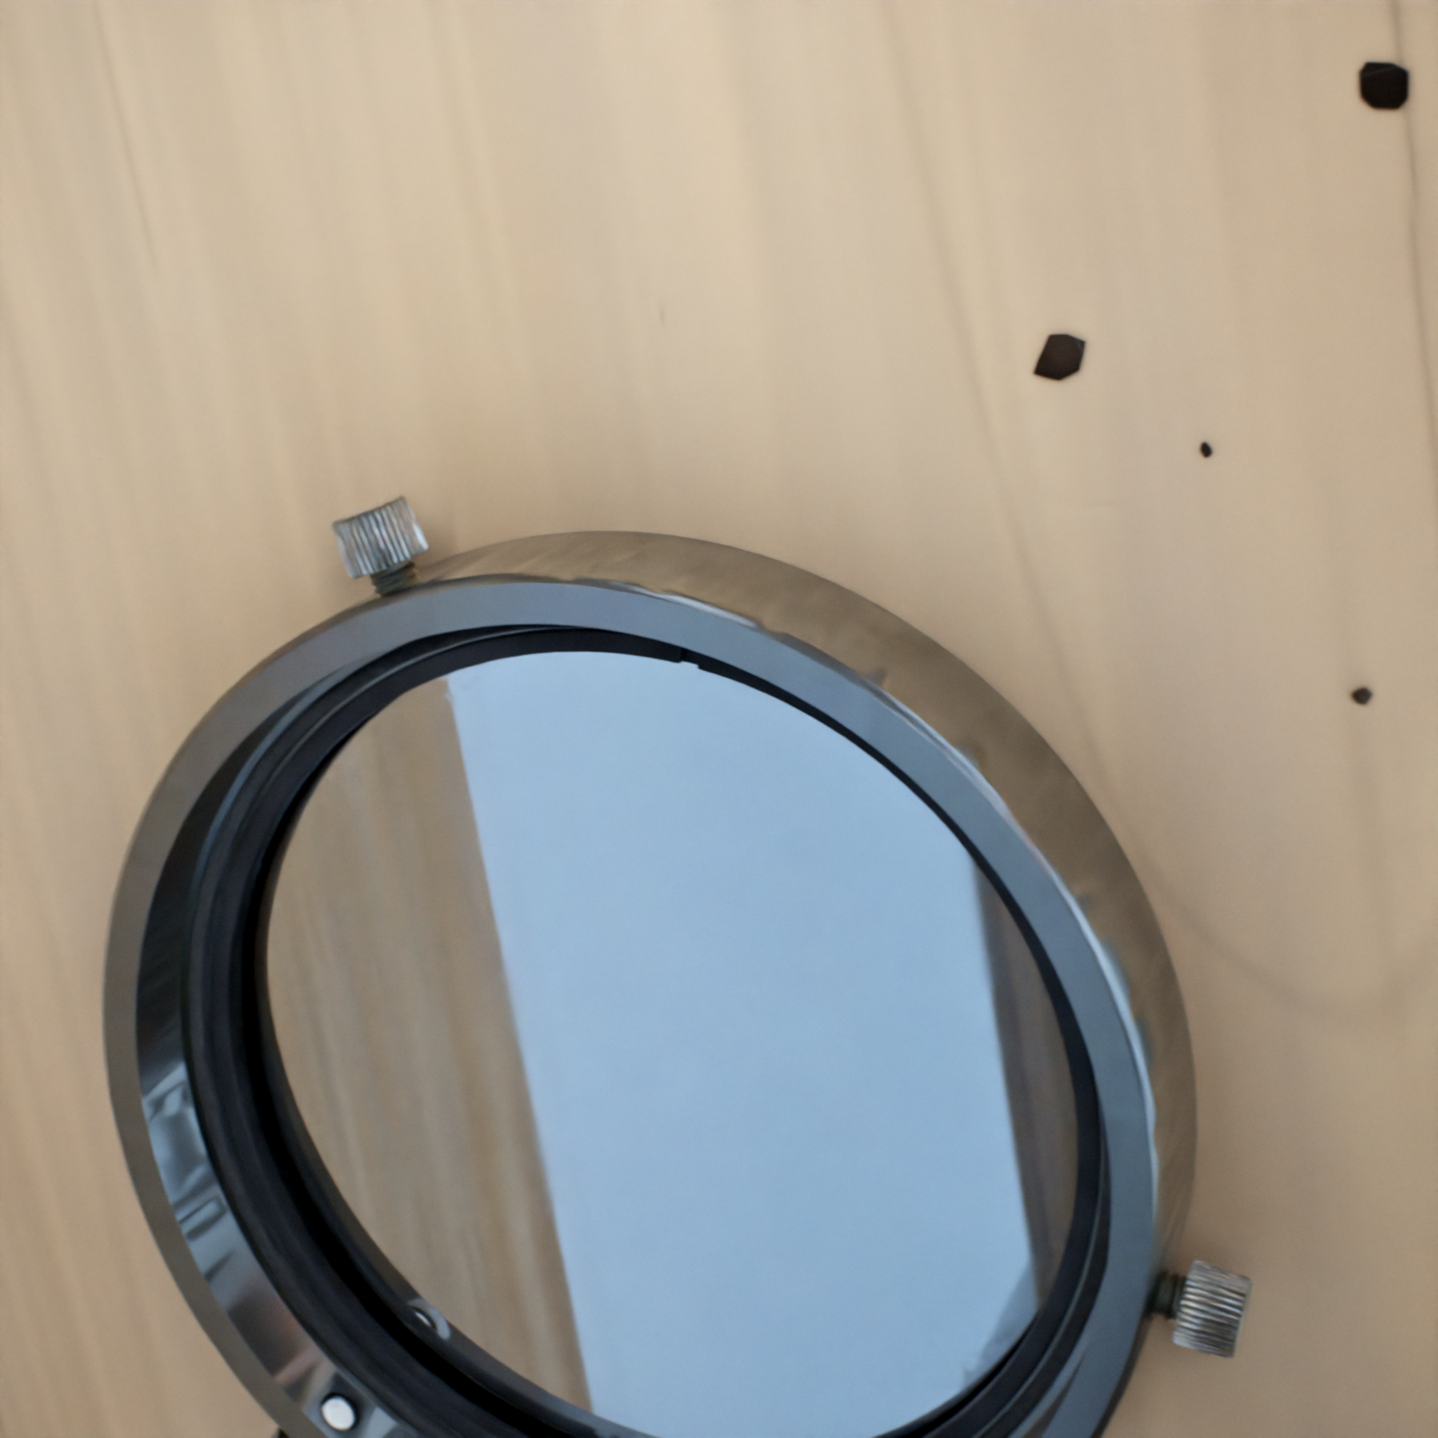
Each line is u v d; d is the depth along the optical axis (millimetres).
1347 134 235
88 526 296
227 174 276
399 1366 305
